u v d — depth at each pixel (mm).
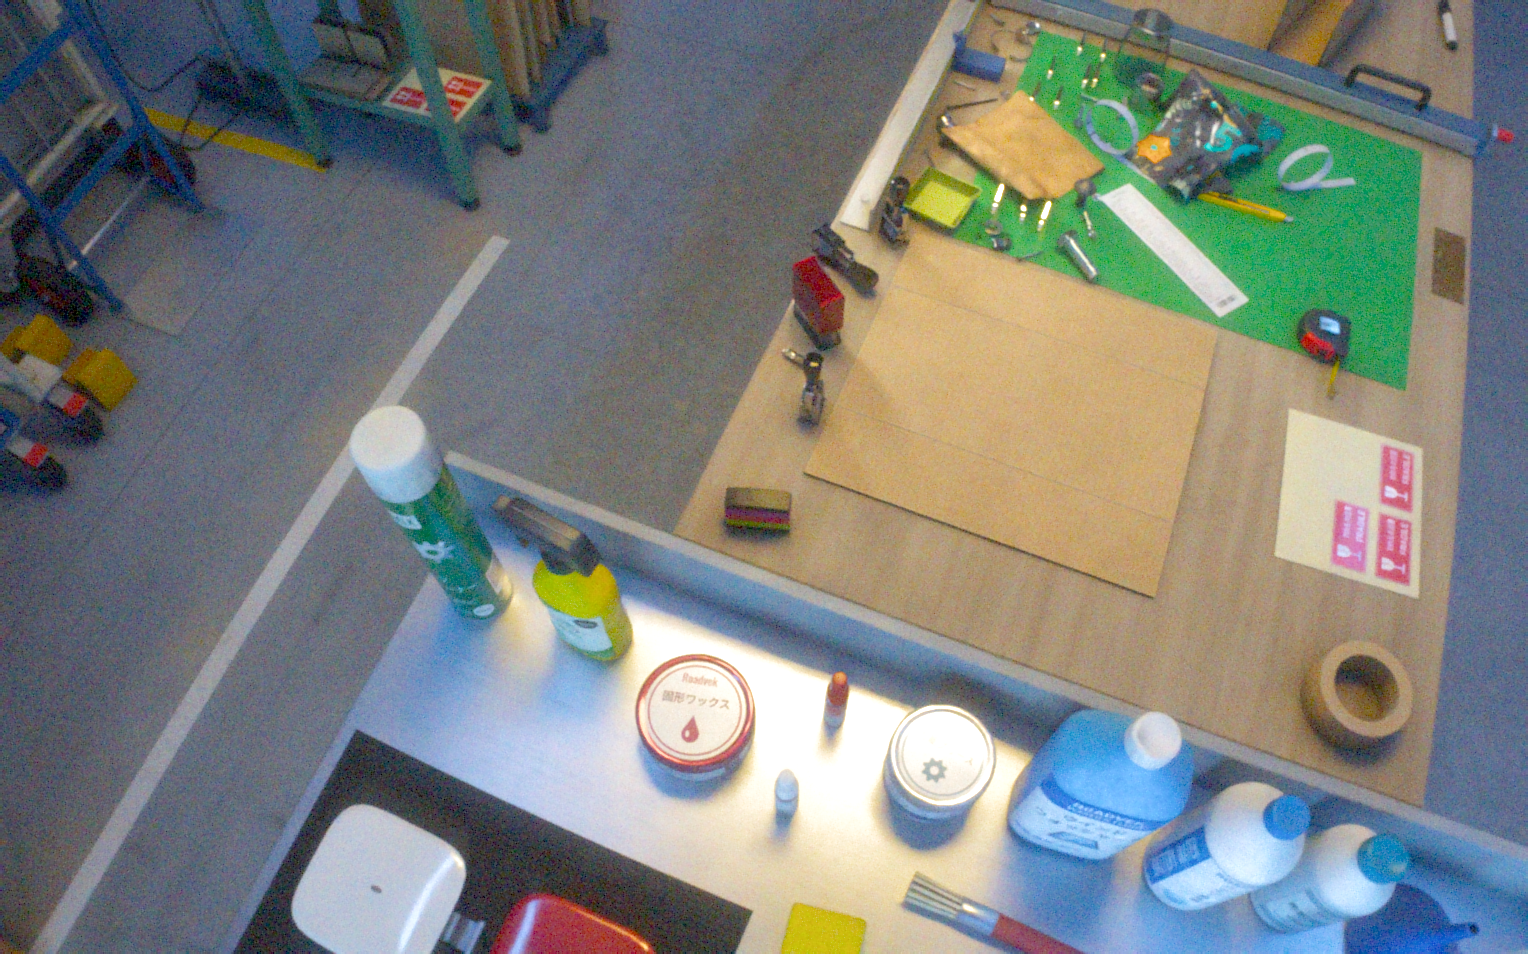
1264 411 1275
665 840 984
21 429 2216
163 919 1713
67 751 1857
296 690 1926
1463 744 1859
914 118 1515
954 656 969
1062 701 957
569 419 2215
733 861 975
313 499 2124
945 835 985
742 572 1010
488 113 2679
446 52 2533
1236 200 1433
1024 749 1025
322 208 2525
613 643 1034
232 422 2219
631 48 2799
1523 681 1917
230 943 928
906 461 1235
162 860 1763
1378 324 1342
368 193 2546
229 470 2160
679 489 2134
